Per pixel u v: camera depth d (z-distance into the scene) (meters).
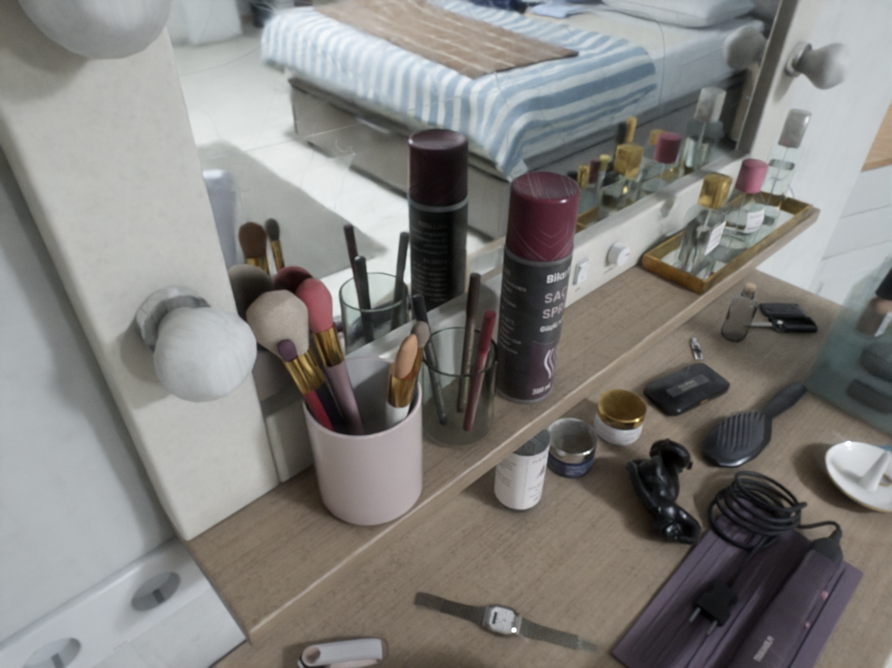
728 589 0.680
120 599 0.497
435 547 0.736
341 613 0.673
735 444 0.817
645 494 0.750
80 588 0.474
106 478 0.444
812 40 0.930
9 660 0.451
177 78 0.309
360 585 0.698
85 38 0.225
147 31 0.235
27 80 0.268
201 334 0.320
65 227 0.306
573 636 0.654
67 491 0.427
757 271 1.206
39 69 0.269
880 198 1.657
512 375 0.566
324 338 0.439
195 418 0.415
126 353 0.359
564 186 0.476
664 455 0.809
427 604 0.678
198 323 0.322
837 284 1.818
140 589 0.531
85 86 0.284
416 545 0.738
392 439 0.426
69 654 0.498
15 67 0.263
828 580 0.660
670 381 0.943
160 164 0.323
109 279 0.333
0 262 0.334
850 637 0.657
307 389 0.417
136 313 0.352
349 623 0.665
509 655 0.640
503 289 0.527
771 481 0.806
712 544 0.737
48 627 0.461
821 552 0.688
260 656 0.638
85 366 0.394
